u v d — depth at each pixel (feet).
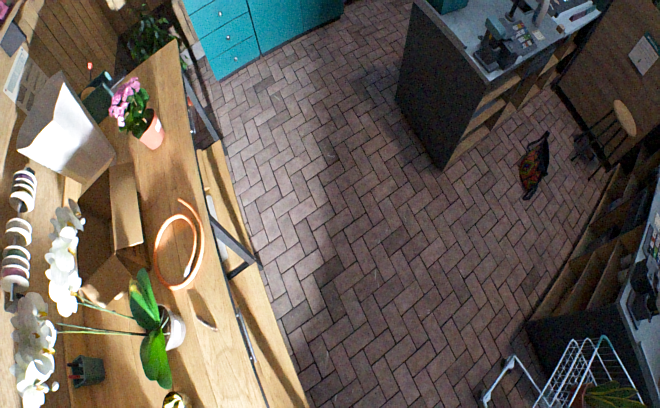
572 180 6.270
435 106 5.177
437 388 4.636
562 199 6.050
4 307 1.156
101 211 2.440
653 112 4.234
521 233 5.720
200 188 2.842
